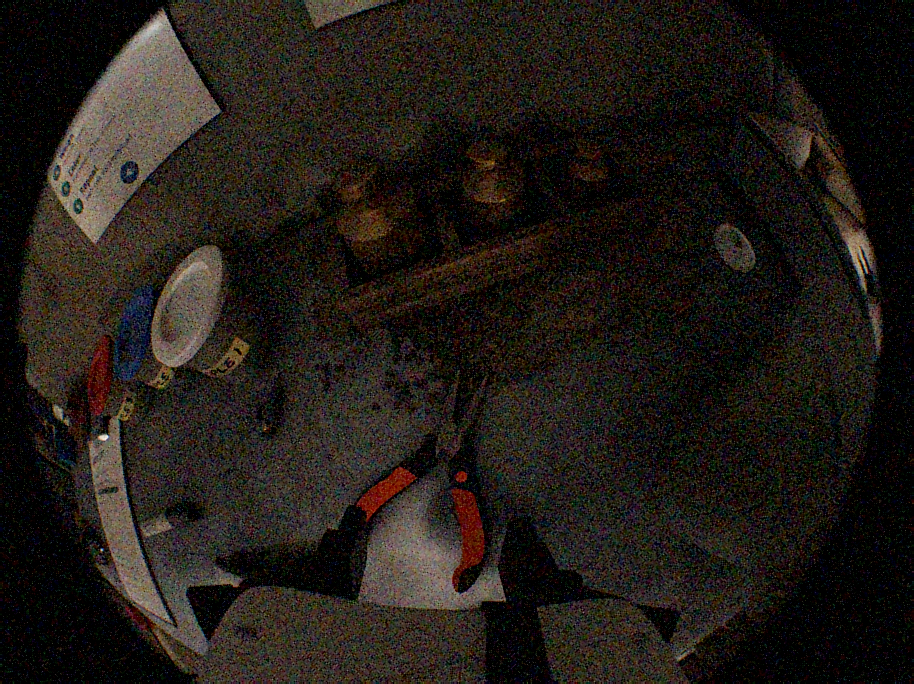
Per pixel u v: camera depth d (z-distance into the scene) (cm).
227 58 13.4
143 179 17.6
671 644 10.4
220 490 21.8
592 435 18.7
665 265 21.6
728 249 20.6
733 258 20.2
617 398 19.2
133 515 21.8
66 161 7.5
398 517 19.0
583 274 22.6
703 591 11.9
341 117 22.3
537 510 17.7
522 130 27.5
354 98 21.2
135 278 26.2
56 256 14.5
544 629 5.2
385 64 19.2
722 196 22.8
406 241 20.7
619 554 15.3
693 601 11.8
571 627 5.1
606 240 22.3
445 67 20.6
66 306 20.9
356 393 22.8
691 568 13.2
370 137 24.9
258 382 24.8
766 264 19.4
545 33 18.3
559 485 18.0
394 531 18.7
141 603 15.5
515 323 22.3
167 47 8.5
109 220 17.9
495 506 18.3
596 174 20.5
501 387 21.0
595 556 15.7
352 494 20.1
